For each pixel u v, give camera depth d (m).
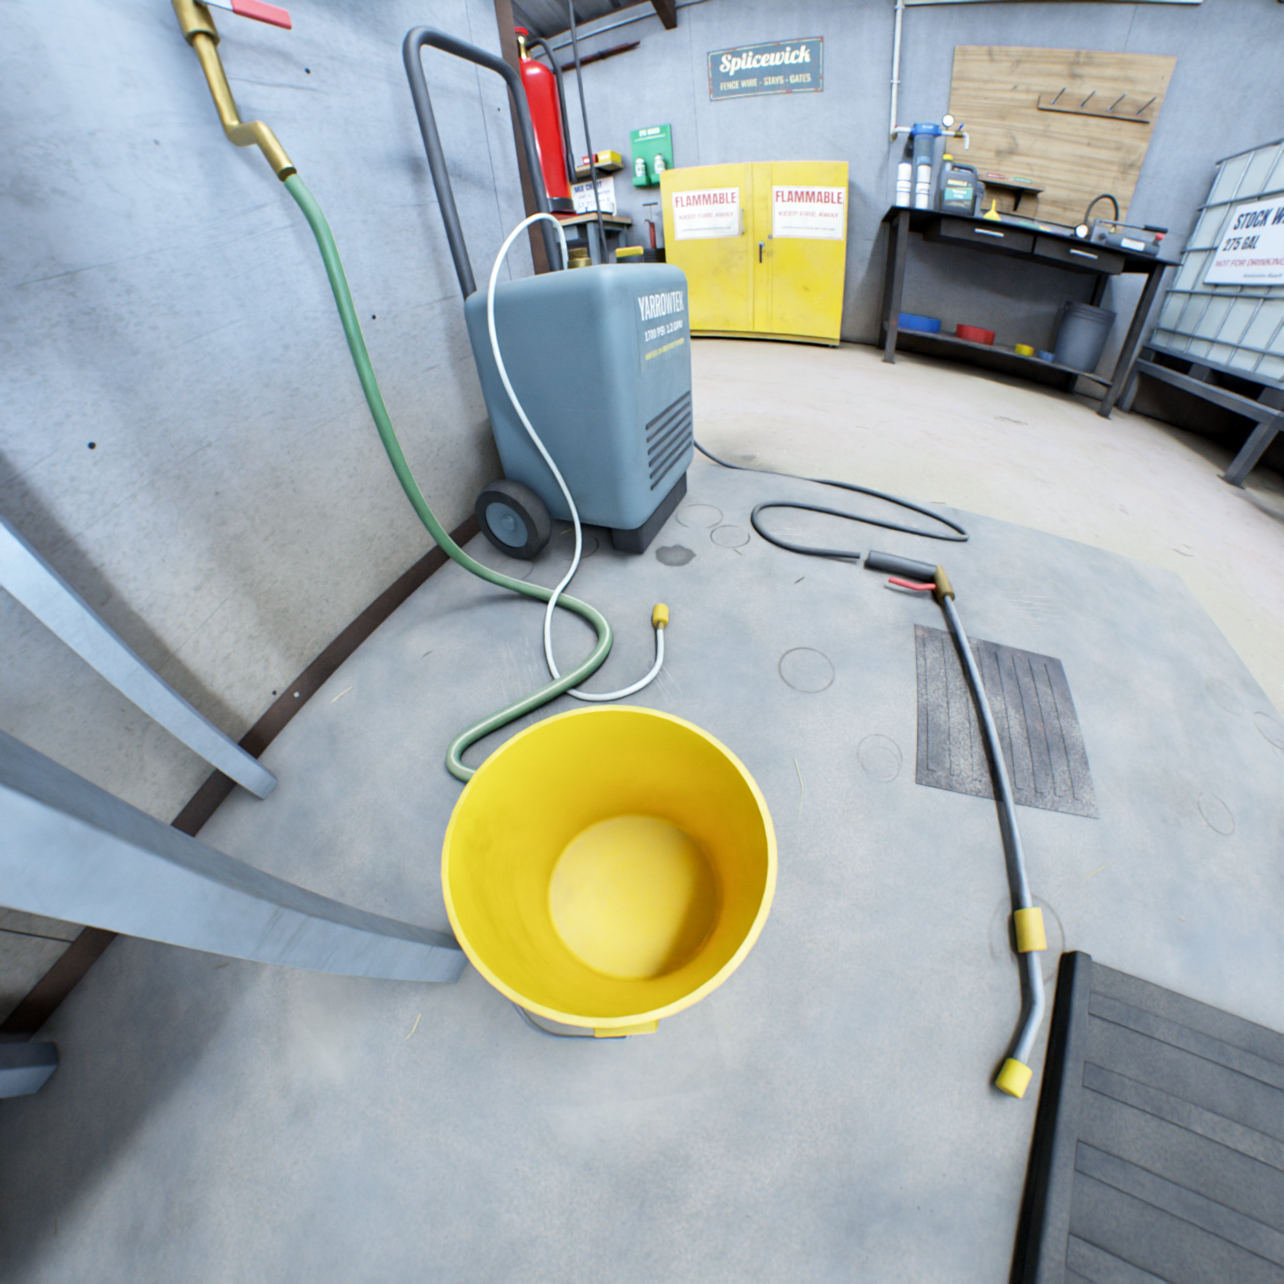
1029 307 1.693
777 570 0.669
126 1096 0.138
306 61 0.224
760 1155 0.165
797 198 1.639
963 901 0.286
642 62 1.521
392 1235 0.117
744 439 1.095
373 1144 0.163
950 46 0.956
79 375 0.190
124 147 0.145
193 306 0.264
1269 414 0.711
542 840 0.330
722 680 0.521
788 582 0.646
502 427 0.616
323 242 0.273
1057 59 0.784
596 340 0.467
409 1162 0.157
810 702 0.483
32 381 0.157
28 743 0.188
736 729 0.468
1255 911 0.167
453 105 0.411
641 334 0.497
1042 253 1.178
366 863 0.362
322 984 0.260
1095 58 0.706
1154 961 0.181
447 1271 0.105
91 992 0.190
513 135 0.540
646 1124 0.191
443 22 0.314
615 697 0.510
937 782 0.381
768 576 0.660
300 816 0.398
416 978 0.230
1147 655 0.434
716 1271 0.109
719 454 1.027
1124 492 0.841
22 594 0.159
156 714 0.280
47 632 0.205
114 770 0.268
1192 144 0.713
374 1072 0.208
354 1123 0.172
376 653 0.603
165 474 0.297
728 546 0.727
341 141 0.312
